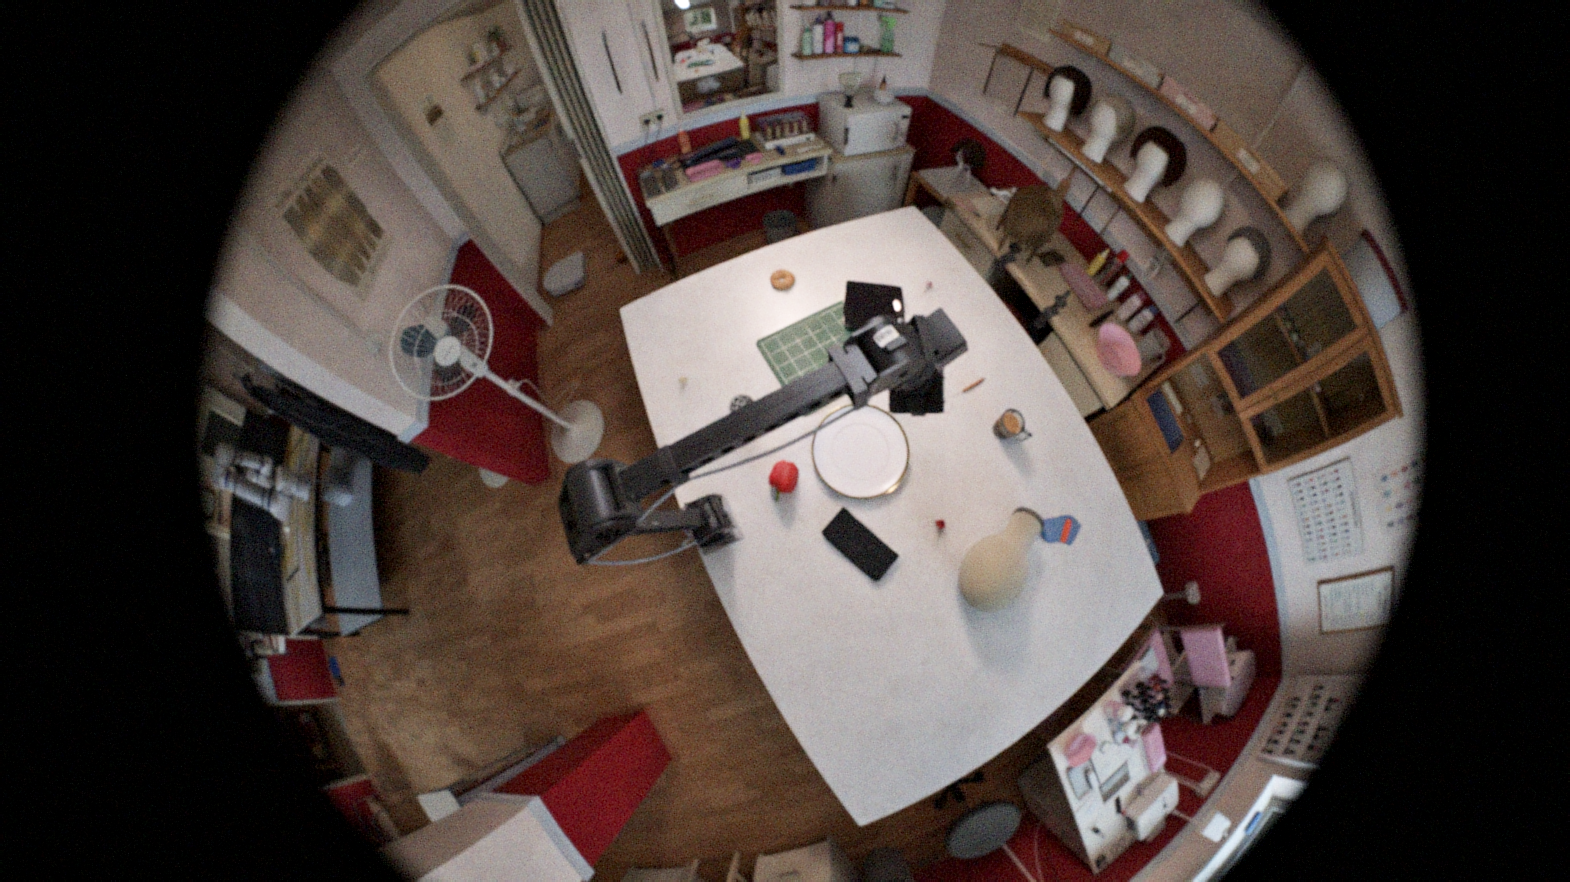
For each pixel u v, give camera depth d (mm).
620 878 745
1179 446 971
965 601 834
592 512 345
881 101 1399
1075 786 569
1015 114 1139
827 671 772
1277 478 630
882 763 666
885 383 402
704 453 375
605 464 373
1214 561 995
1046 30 756
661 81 1113
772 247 1251
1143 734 582
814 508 925
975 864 754
